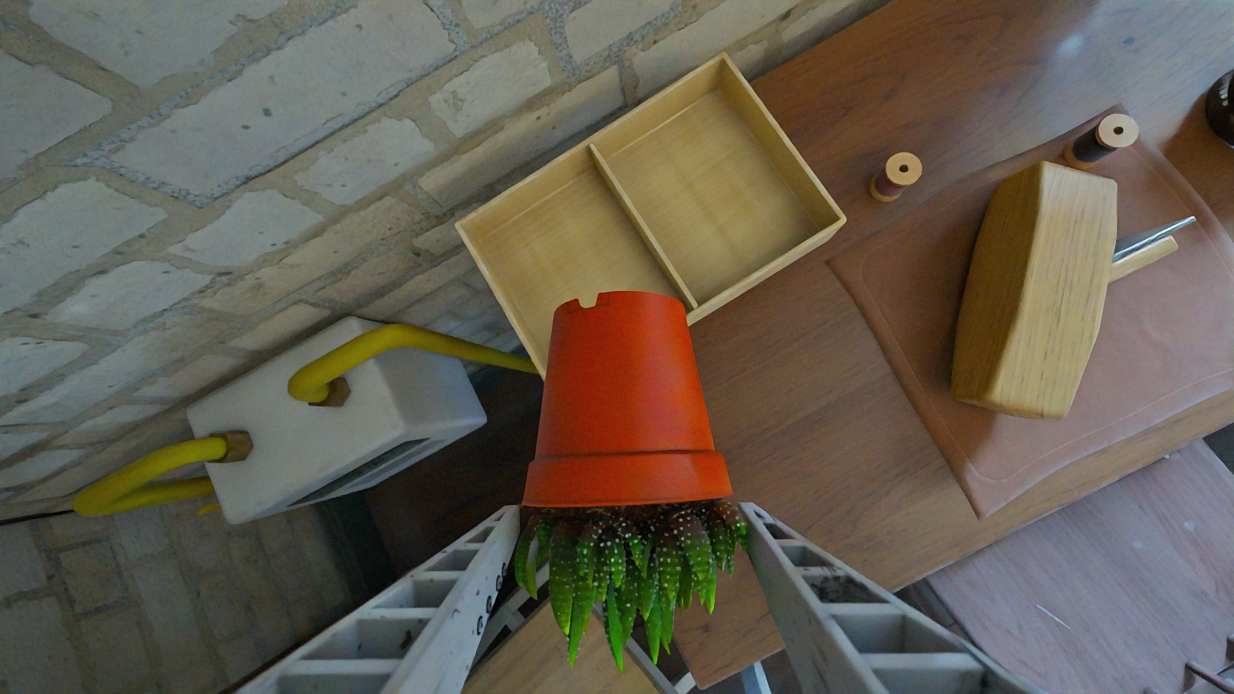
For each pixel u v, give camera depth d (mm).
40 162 263
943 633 76
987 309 387
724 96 414
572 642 120
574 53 378
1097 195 369
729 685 1095
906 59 460
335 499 1143
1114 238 361
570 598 115
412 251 520
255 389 560
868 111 459
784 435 434
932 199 443
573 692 489
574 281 411
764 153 405
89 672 631
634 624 1132
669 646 1118
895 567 412
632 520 122
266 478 546
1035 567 653
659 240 407
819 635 79
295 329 544
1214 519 638
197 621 772
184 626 751
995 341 368
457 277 630
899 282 438
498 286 390
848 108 461
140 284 374
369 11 274
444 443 755
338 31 276
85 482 641
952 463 416
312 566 1016
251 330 505
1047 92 443
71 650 625
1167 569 637
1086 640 638
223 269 404
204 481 615
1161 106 431
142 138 277
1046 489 407
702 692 1100
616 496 108
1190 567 634
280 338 546
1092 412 409
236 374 577
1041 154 437
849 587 95
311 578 1000
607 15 360
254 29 253
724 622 422
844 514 421
